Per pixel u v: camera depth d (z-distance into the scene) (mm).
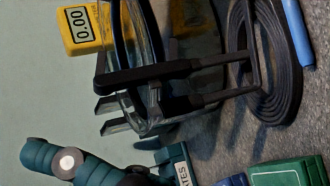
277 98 371
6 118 660
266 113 391
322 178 348
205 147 561
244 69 410
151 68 366
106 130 610
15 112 666
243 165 478
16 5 696
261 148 435
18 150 657
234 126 476
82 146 688
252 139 447
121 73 357
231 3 423
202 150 572
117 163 701
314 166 347
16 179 649
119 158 703
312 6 322
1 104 661
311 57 328
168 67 370
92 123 699
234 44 414
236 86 452
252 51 372
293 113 367
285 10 331
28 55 687
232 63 426
